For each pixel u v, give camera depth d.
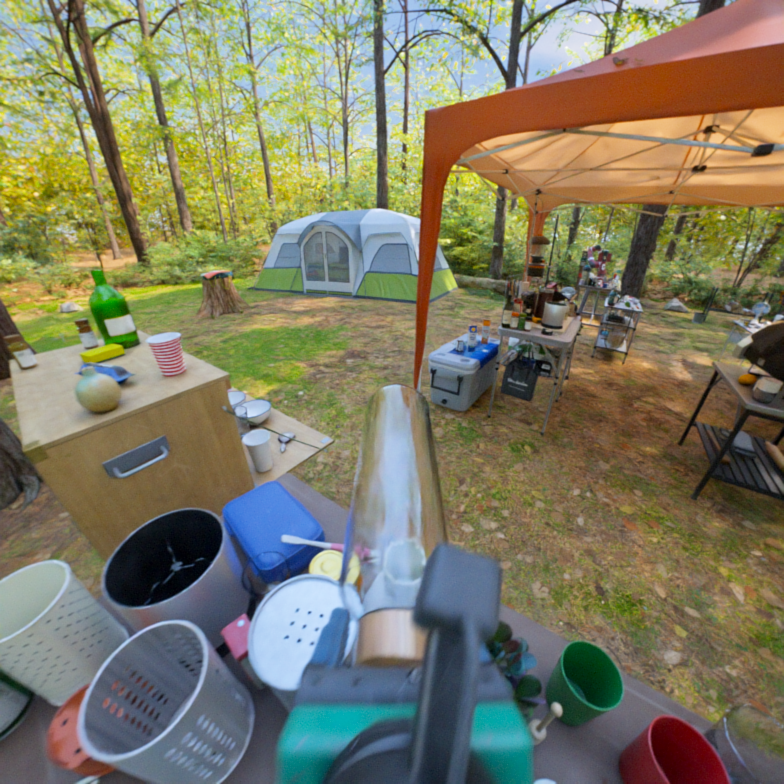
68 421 0.557
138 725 0.309
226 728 0.301
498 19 19.362
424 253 1.909
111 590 0.359
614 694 0.324
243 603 0.455
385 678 0.105
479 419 2.654
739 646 1.059
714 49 1.285
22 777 0.297
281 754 0.077
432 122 1.556
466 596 0.069
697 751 0.276
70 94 15.768
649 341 4.808
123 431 0.594
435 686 0.066
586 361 3.914
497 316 6.036
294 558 0.523
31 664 0.311
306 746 0.077
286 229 8.550
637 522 1.635
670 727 0.295
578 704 0.316
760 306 3.460
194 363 0.831
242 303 6.800
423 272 1.958
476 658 0.056
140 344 1.003
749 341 1.719
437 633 0.071
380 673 0.108
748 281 11.624
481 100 1.385
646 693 0.377
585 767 0.319
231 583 0.424
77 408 0.604
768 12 1.311
